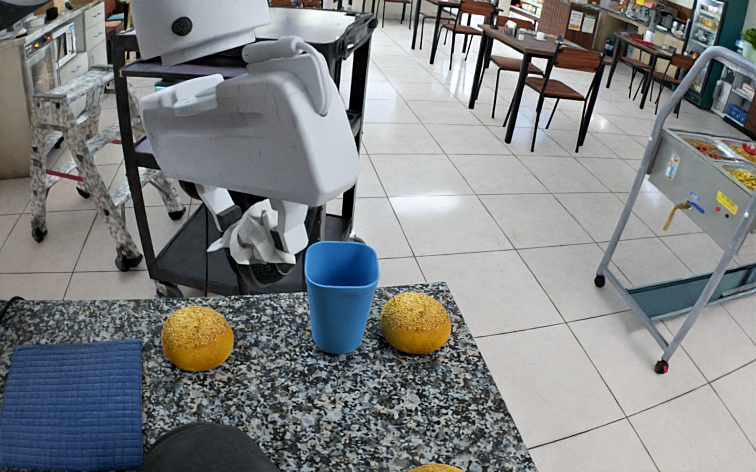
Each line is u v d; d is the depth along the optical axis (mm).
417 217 2439
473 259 2193
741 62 1195
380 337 480
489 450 376
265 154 257
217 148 287
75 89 1566
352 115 1720
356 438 376
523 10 7437
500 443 383
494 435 390
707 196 1480
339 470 347
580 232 2503
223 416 373
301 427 378
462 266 2140
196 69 1137
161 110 304
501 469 360
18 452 275
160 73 1117
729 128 5328
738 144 1826
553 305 1974
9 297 1542
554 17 6610
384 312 480
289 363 436
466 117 3770
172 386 389
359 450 366
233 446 264
